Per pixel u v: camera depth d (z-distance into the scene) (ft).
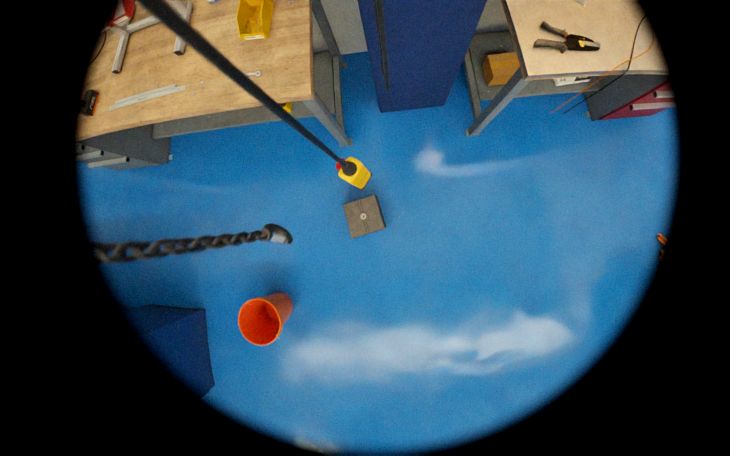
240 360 5.107
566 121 5.598
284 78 3.057
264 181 5.892
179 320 4.588
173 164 6.189
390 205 5.551
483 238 5.258
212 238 0.940
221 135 6.227
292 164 5.920
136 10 3.621
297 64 3.081
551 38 2.883
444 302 5.067
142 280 5.639
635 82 4.147
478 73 5.374
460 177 5.550
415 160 5.705
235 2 3.387
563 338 4.682
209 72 3.178
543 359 4.633
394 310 5.114
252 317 4.810
